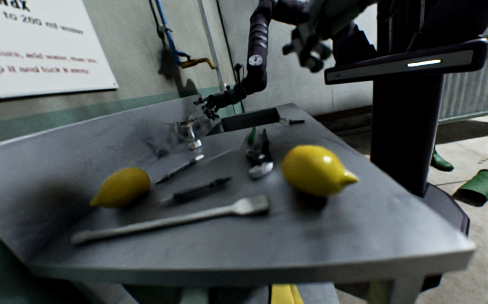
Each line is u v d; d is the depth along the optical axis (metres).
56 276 0.170
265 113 0.793
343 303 0.615
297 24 0.183
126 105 0.383
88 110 0.295
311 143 0.314
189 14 0.883
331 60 1.797
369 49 0.579
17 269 0.172
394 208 0.143
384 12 0.246
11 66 0.193
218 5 1.775
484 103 1.259
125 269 0.145
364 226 0.135
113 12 0.384
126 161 0.340
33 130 0.213
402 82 0.664
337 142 0.293
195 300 0.490
